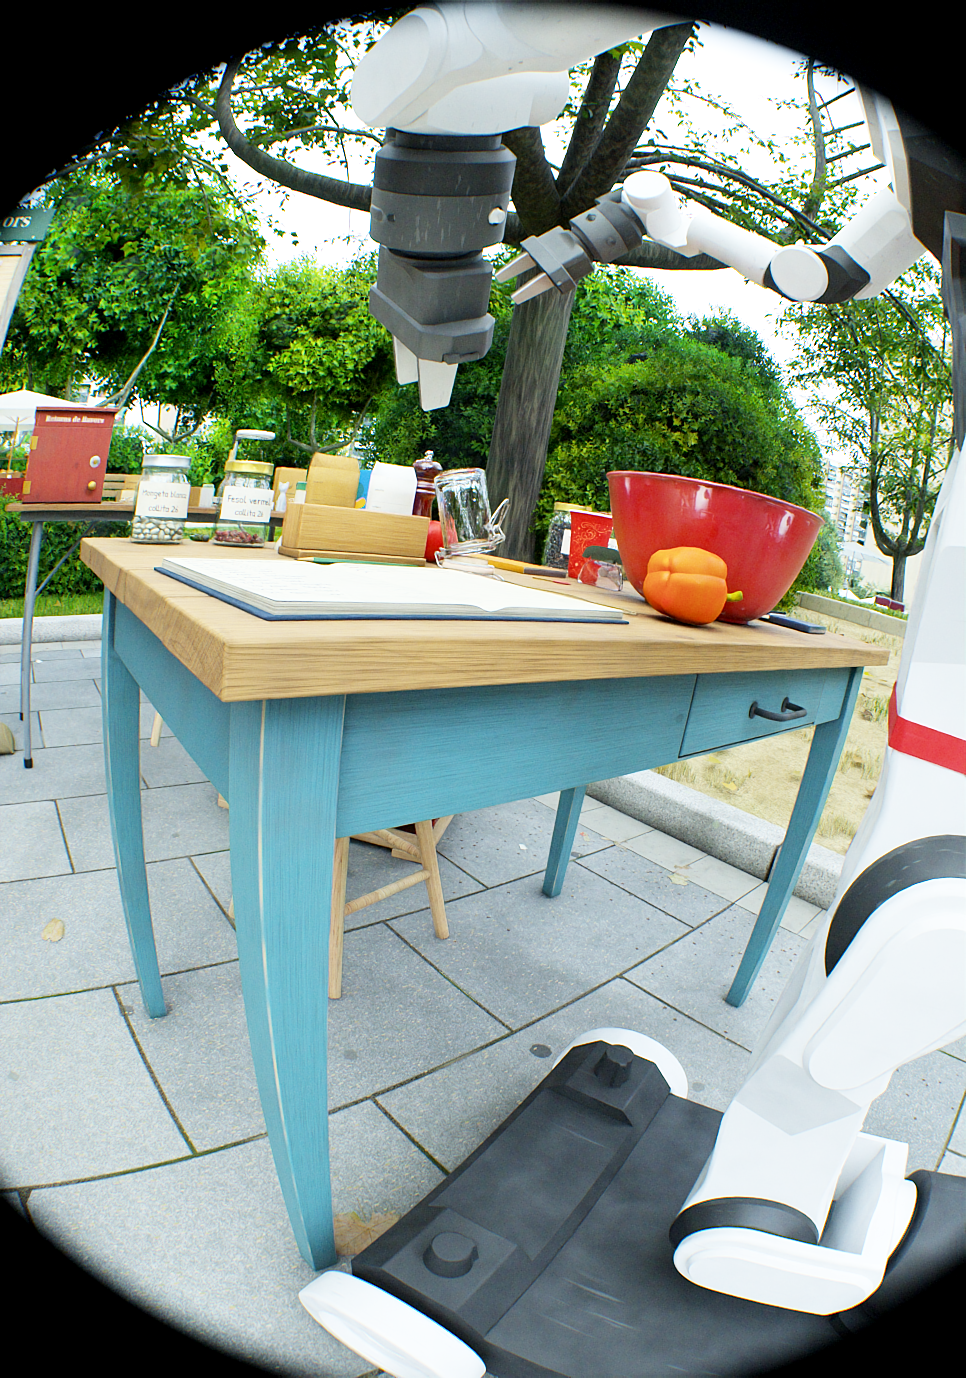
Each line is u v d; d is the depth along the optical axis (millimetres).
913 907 289
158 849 1361
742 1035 1092
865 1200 401
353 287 20605
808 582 5686
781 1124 376
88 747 1785
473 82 198
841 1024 306
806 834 1068
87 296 11402
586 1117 660
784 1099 358
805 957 459
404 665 322
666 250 4225
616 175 2852
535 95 242
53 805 1394
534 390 4227
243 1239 518
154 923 1101
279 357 21504
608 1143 619
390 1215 624
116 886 1172
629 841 1901
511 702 448
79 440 1465
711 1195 416
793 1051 331
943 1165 690
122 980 916
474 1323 358
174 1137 644
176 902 1190
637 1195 560
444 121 238
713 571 597
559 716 488
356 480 701
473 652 351
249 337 21319
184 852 1382
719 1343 341
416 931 1304
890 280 544
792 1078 340
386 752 386
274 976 360
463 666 349
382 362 23267
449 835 1762
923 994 279
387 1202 647
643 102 2221
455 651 342
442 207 289
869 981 297
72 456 1468
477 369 5231
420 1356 311
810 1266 327
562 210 3319
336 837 378
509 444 4381
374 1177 686
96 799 1494
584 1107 676
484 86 224
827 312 5361
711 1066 1003
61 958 901
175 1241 472
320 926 375
